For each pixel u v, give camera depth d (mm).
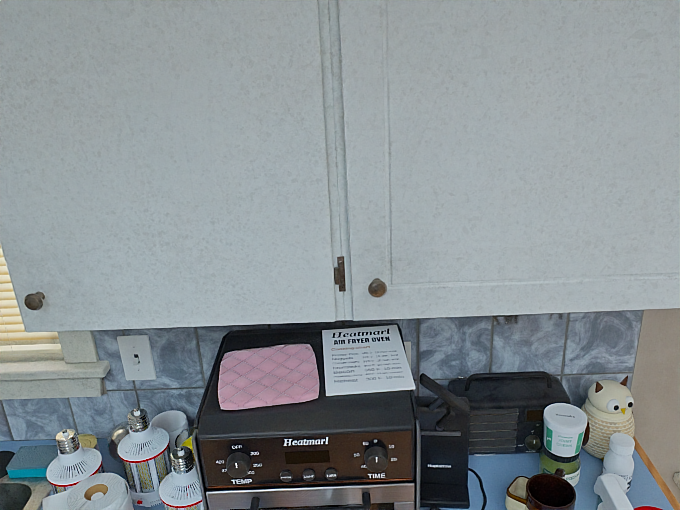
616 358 1341
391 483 915
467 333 1321
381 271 919
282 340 1098
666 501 1182
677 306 937
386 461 873
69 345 1334
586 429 1280
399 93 817
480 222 887
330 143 864
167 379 1374
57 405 1407
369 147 846
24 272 926
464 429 1173
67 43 796
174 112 830
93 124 837
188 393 1388
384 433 877
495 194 870
